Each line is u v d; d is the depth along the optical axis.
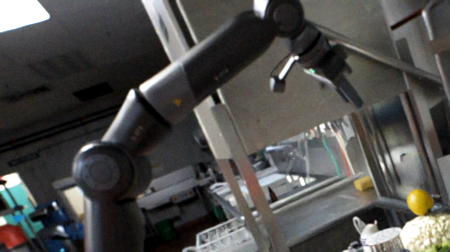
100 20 4.518
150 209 9.440
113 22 4.716
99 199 0.811
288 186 3.881
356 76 1.459
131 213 0.849
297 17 0.816
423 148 1.648
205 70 0.806
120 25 4.891
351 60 1.444
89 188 0.806
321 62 0.887
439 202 1.710
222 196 4.658
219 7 1.282
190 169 9.576
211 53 0.801
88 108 8.754
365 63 1.463
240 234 2.862
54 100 7.253
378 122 1.935
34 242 4.509
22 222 11.484
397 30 1.893
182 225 9.708
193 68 0.802
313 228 2.146
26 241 4.306
